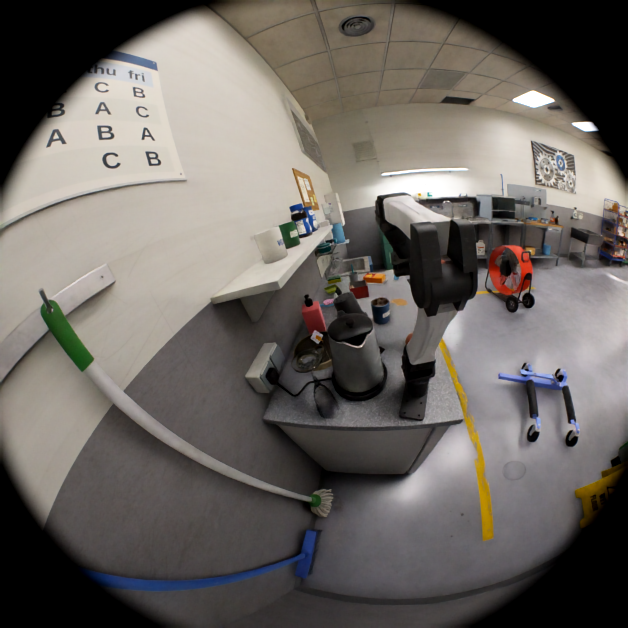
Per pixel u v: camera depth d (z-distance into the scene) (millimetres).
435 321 271
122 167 162
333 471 1036
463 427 964
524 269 1304
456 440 918
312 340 810
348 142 2322
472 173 2034
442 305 260
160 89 138
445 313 255
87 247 147
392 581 347
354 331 443
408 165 2346
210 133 362
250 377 503
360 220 3181
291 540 512
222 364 439
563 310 1172
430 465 863
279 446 617
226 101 385
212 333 420
